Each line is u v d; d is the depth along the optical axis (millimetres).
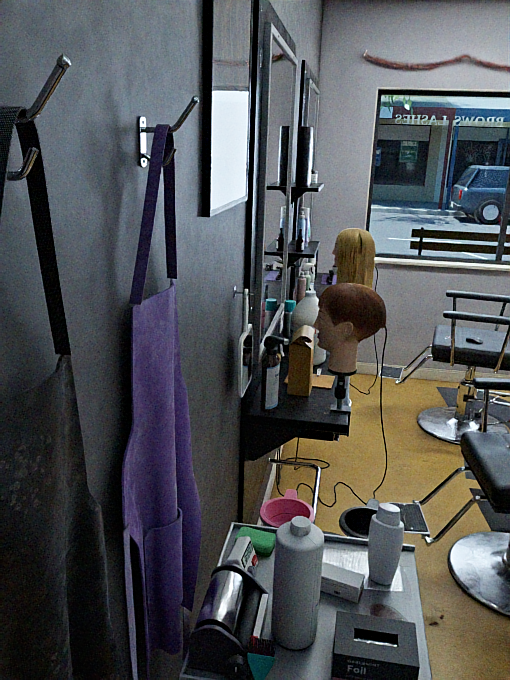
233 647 980
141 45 849
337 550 1317
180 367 1091
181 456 1105
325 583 1184
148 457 951
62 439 628
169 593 1044
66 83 644
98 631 735
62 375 640
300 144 2696
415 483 3239
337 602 1167
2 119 477
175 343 1063
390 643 1018
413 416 4051
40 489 576
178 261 1121
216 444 1627
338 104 4239
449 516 2957
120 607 957
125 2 781
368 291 1892
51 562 595
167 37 956
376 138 4349
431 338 4627
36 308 620
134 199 871
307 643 1053
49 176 624
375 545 1199
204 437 1470
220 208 1358
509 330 3385
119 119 793
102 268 778
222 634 976
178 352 1079
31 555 565
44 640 598
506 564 2525
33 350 621
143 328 880
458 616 2323
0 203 475
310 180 2921
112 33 749
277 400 2036
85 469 711
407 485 3217
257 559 1249
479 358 3529
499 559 2568
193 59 1110
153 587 1048
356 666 981
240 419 1999
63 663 630
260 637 1048
